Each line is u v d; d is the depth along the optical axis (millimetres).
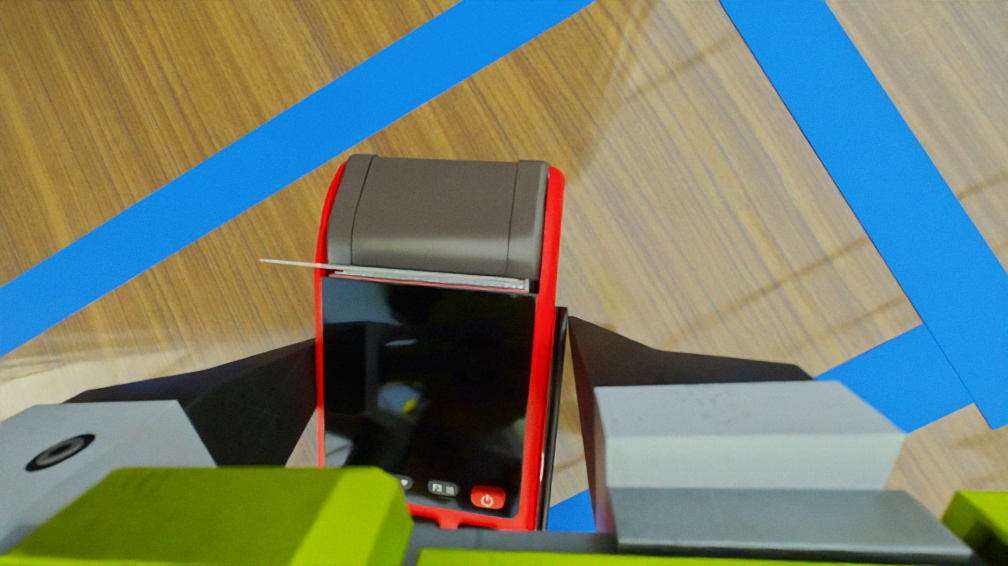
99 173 166
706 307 132
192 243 159
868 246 126
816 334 127
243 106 158
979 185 123
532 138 142
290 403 101
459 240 98
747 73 133
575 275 138
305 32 156
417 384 105
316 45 155
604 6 141
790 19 132
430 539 54
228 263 156
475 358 102
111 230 164
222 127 159
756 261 130
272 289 153
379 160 110
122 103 166
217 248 157
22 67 173
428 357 103
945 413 121
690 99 135
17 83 173
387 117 149
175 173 161
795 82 131
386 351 105
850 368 125
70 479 55
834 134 129
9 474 57
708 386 56
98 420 68
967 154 124
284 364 100
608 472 52
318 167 153
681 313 133
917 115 126
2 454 62
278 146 155
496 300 98
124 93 166
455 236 99
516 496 107
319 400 111
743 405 51
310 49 155
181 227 159
